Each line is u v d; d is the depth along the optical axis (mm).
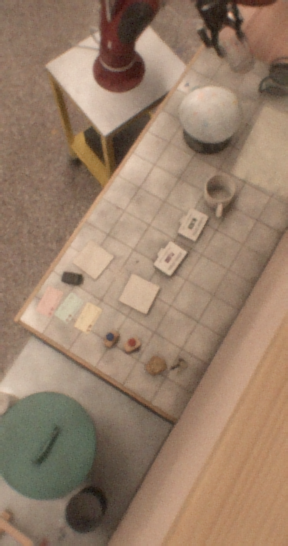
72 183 2819
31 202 2792
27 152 2879
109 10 1640
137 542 658
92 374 1732
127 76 2043
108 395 1711
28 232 2743
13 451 1463
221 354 1255
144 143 1863
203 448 531
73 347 1659
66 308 1694
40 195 2803
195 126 1738
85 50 2131
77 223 2751
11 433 1477
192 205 1790
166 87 2072
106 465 1649
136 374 1630
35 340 1769
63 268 1736
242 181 1811
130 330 1670
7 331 2594
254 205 1784
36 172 2843
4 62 3053
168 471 816
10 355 2559
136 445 1664
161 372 1630
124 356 1647
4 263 2697
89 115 2043
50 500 1624
